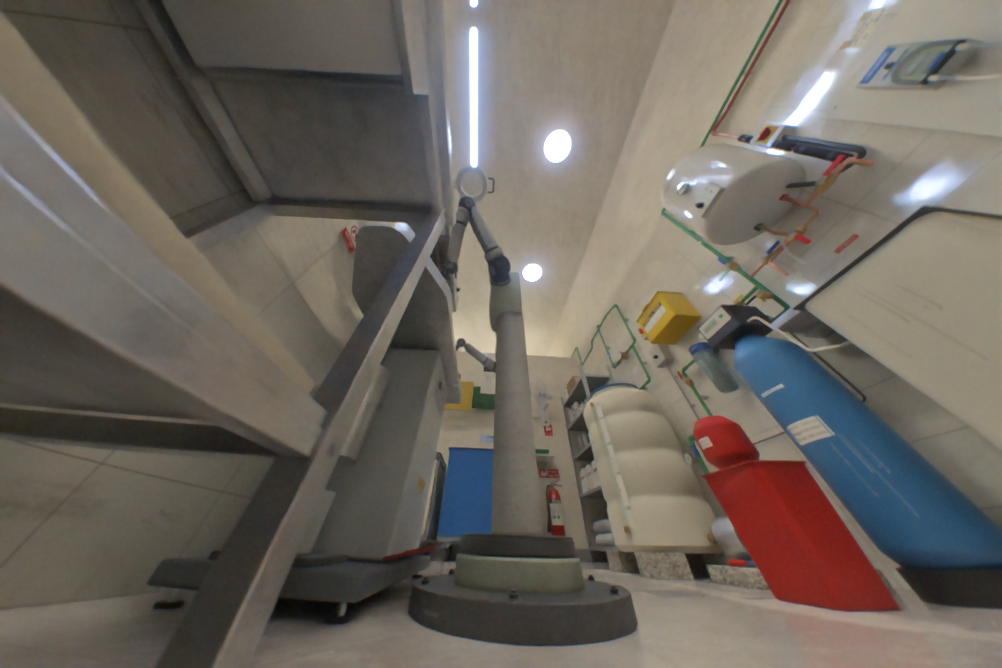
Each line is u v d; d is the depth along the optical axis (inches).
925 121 29.87
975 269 18.66
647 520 51.05
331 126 21.66
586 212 134.72
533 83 96.89
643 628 17.33
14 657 8.12
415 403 39.16
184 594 19.43
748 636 15.59
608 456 64.48
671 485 53.35
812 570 23.12
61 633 10.50
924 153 30.55
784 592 25.24
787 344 38.69
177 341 4.41
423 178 24.78
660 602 25.63
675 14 80.03
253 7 13.19
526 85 97.38
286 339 32.02
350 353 11.46
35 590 13.12
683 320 65.85
